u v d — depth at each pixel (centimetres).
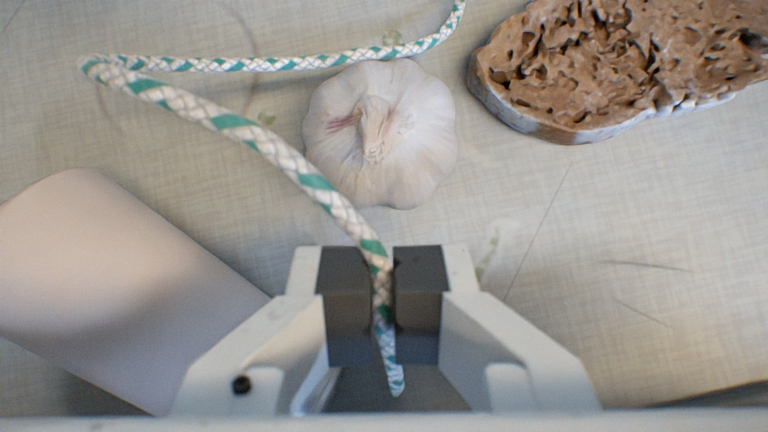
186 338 13.8
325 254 9.6
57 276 13.5
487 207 18.5
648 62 17.8
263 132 8.2
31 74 19.9
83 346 13.7
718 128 18.3
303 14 19.6
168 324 13.8
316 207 18.8
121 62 12.2
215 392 6.7
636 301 17.9
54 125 19.7
